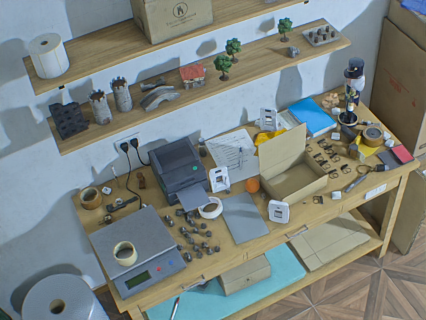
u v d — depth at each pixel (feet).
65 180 7.523
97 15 6.022
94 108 6.316
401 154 8.346
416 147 9.366
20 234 7.731
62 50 5.516
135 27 6.171
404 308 9.810
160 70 7.116
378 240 9.991
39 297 7.968
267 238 7.400
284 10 7.534
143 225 7.242
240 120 8.681
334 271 10.280
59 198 7.694
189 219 7.511
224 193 7.860
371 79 9.777
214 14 6.341
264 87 8.441
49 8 5.611
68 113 6.159
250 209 7.693
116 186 7.897
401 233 10.305
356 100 8.350
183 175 7.438
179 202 7.698
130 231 7.175
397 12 8.312
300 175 8.087
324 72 8.950
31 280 8.572
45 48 5.373
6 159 6.678
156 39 5.923
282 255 9.570
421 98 8.621
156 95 6.724
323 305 9.830
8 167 6.784
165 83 7.023
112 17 6.154
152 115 6.646
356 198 8.233
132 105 6.706
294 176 8.072
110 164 7.804
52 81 5.564
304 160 8.234
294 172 8.121
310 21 7.954
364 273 10.263
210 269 7.168
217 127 8.507
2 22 5.389
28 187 7.215
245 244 7.328
